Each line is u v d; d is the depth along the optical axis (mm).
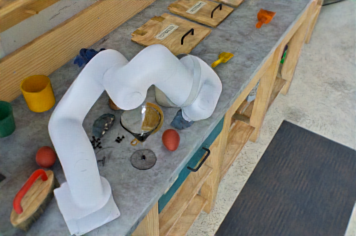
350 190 2137
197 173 1694
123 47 1568
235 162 2271
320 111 2611
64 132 837
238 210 2028
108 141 1192
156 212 1183
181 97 843
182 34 1615
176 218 1529
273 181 2170
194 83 843
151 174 1103
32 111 1282
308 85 2813
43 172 981
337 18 3536
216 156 1646
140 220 1022
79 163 809
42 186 992
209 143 1410
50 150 1092
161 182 1084
